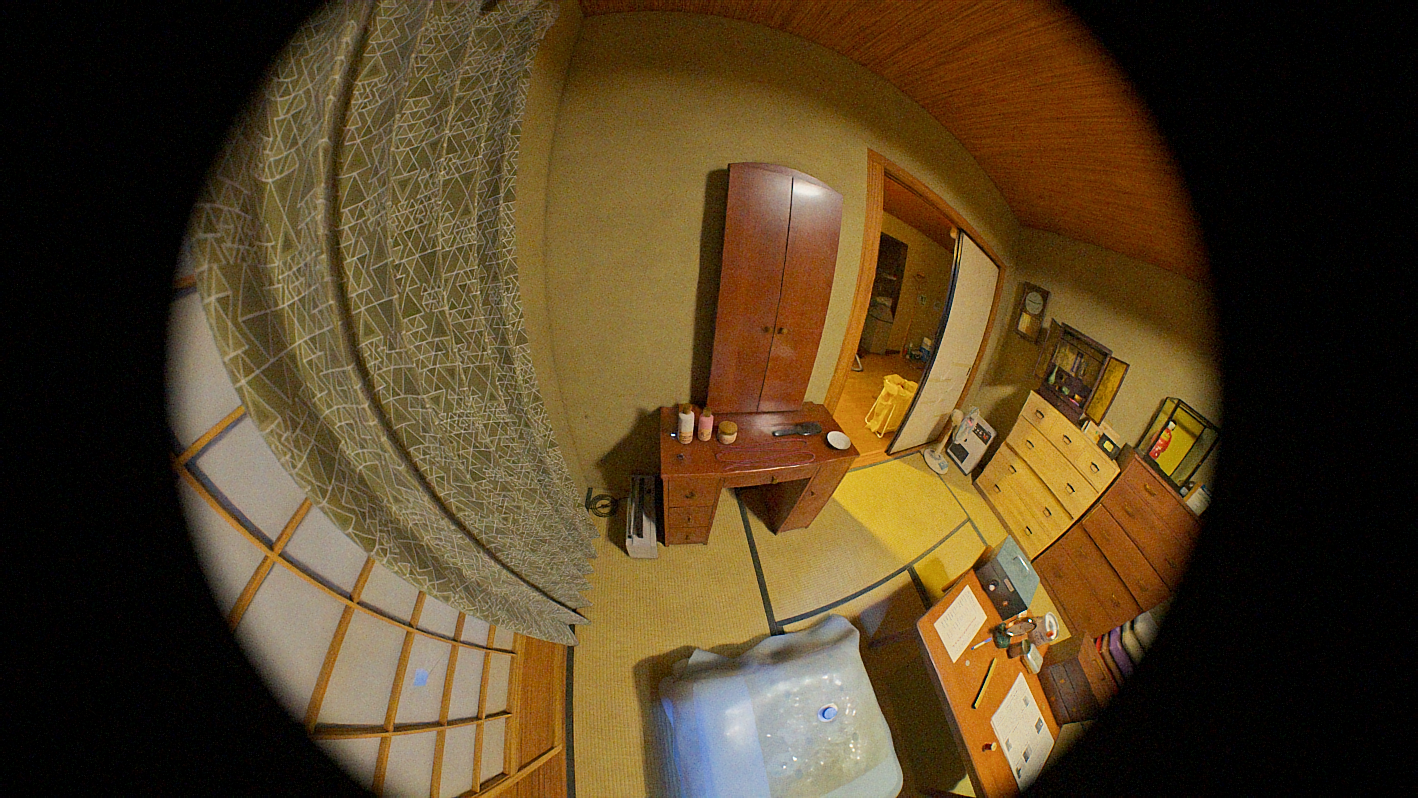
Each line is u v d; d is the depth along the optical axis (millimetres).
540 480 637
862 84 412
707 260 857
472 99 115
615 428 1173
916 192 734
